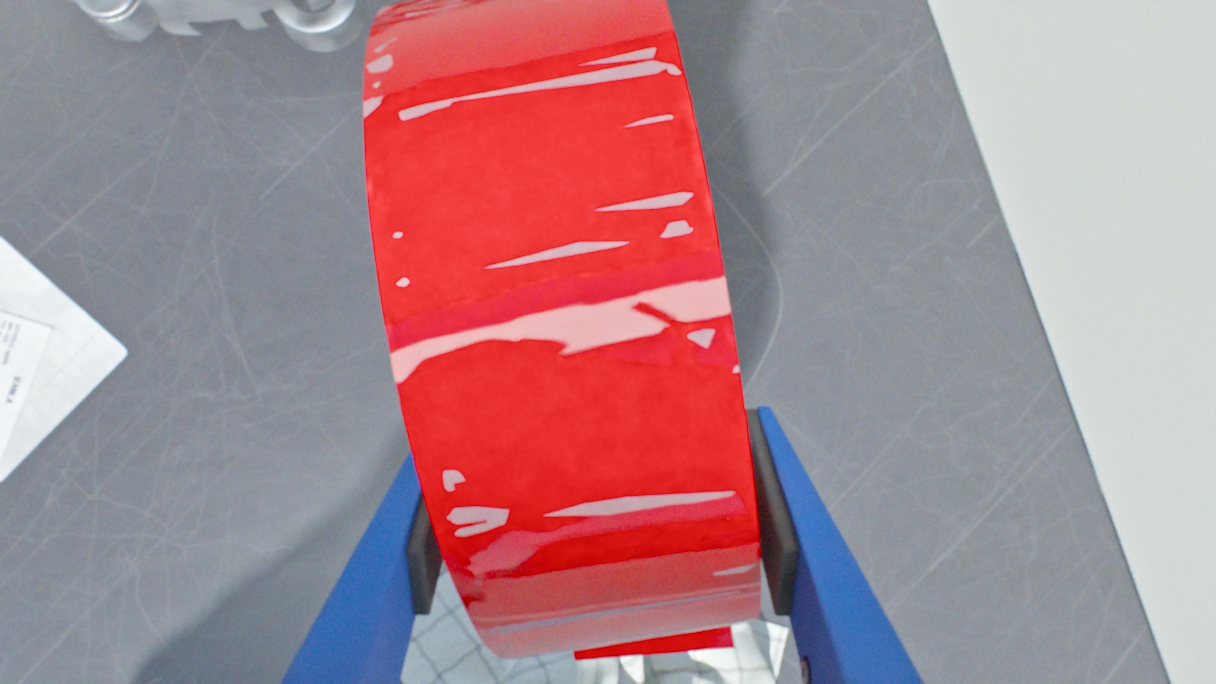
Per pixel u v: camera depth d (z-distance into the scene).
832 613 0.092
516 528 0.102
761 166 0.530
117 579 0.487
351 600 0.094
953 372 0.527
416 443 0.098
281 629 0.490
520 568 0.105
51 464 0.490
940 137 0.538
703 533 0.104
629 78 0.100
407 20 0.113
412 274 0.096
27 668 0.480
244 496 0.495
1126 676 0.518
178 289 0.502
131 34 0.423
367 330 0.507
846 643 0.088
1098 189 0.450
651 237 0.095
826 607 0.093
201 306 0.502
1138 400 0.470
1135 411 0.475
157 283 0.502
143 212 0.504
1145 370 0.458
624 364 0.096
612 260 0.095
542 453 0.098
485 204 0.096
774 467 0.118
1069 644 0.518
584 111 0.099
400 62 0.106
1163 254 0.421
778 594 0.106
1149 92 0.399
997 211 0.537
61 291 0.498
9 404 0.490
